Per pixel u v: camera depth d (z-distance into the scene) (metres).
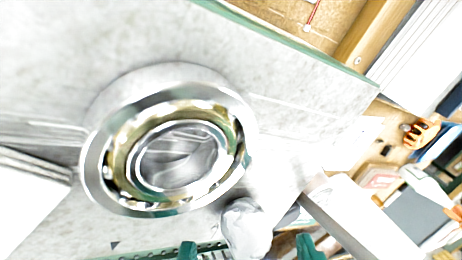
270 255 2.782
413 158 0.833
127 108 0.120
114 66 0.134
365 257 0.249
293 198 0.309
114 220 0.203
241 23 0.151
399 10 0.363
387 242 0.528
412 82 0.391
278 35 0.180
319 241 2.323
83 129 0.134
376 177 0.697
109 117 0.119
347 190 0.626
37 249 0.187
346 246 0.265
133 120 0.131
